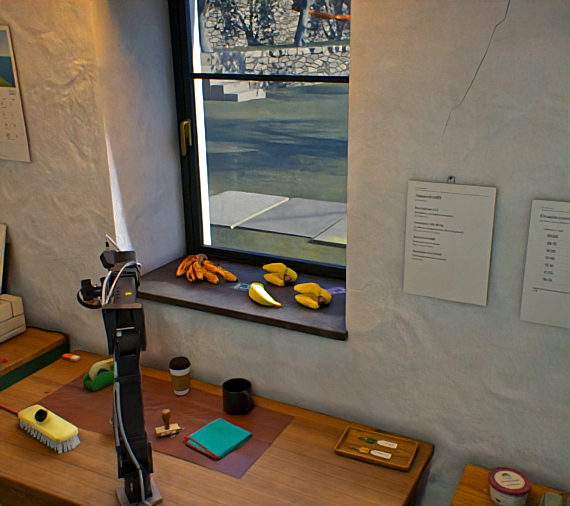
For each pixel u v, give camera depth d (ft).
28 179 7.500
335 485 5.462
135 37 7.013
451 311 5.594
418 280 5.617
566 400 5.365
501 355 5.504
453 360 5.715
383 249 5.719
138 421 5.237
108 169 6.935
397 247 5.653
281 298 6.898
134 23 6.977
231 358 6.874
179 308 7.019
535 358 5.380
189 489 5.446
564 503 5.196
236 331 6.741
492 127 5.024
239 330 6.719
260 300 6.703
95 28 6.525
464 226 5.300
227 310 6.657
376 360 6.072
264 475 5.593
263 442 6.003
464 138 5.140
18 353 7.434
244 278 7.471
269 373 6.701
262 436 6.111
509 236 5.194
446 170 5.272
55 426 6.074
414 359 5.886
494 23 4.821
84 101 6.790
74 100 6.847
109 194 7.020
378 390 6.155
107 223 7.133
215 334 6.881
